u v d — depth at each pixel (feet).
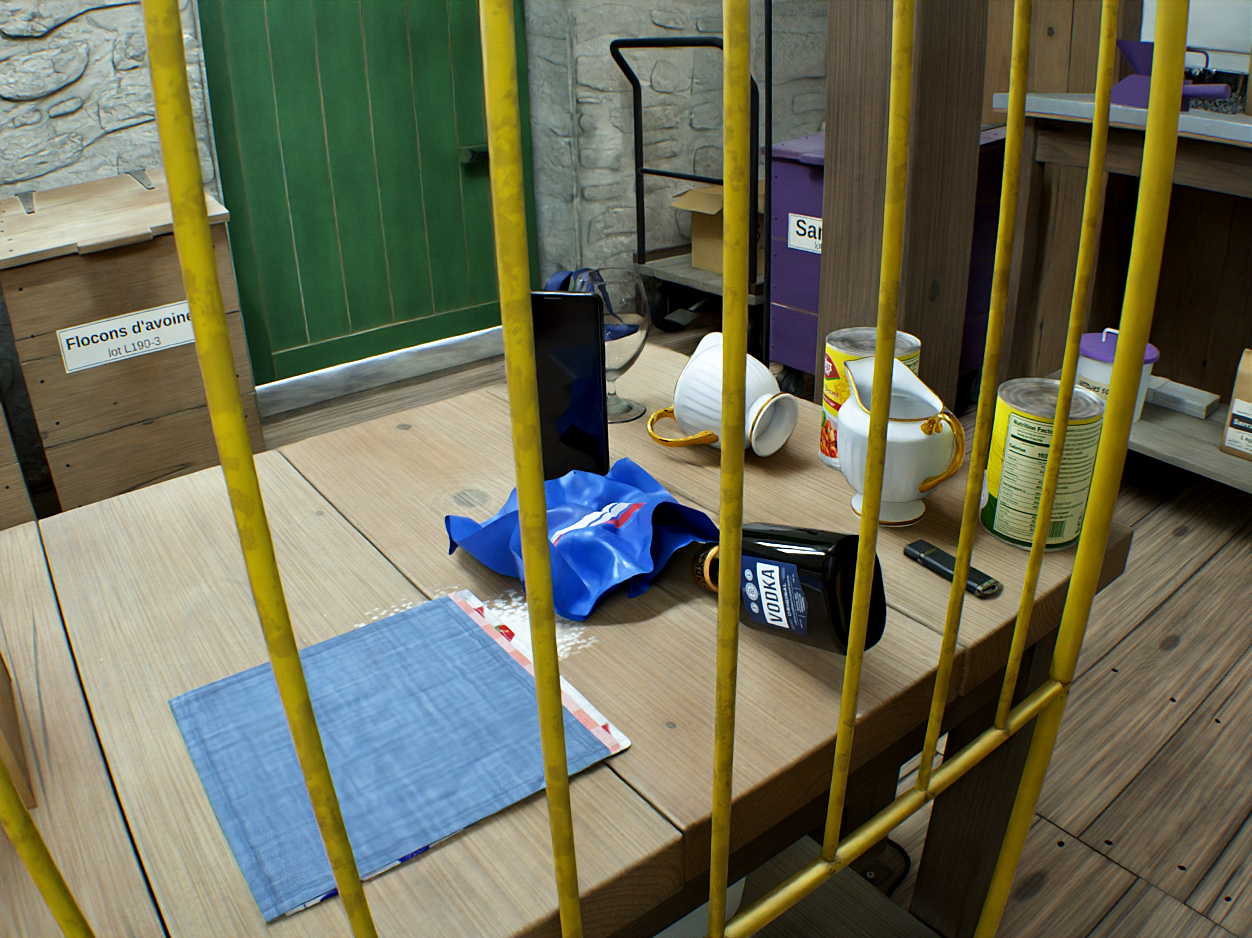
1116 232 6.942
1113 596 5.443
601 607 1.937
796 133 11.220
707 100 10.253
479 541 1.946
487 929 1.220
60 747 1.540
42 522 2.346
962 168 2.518
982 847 2.502
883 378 1.138
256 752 1.522
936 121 2.381
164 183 6.283
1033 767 2.026
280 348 9.287
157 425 5.844
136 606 1.968
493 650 1.780
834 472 2.469
